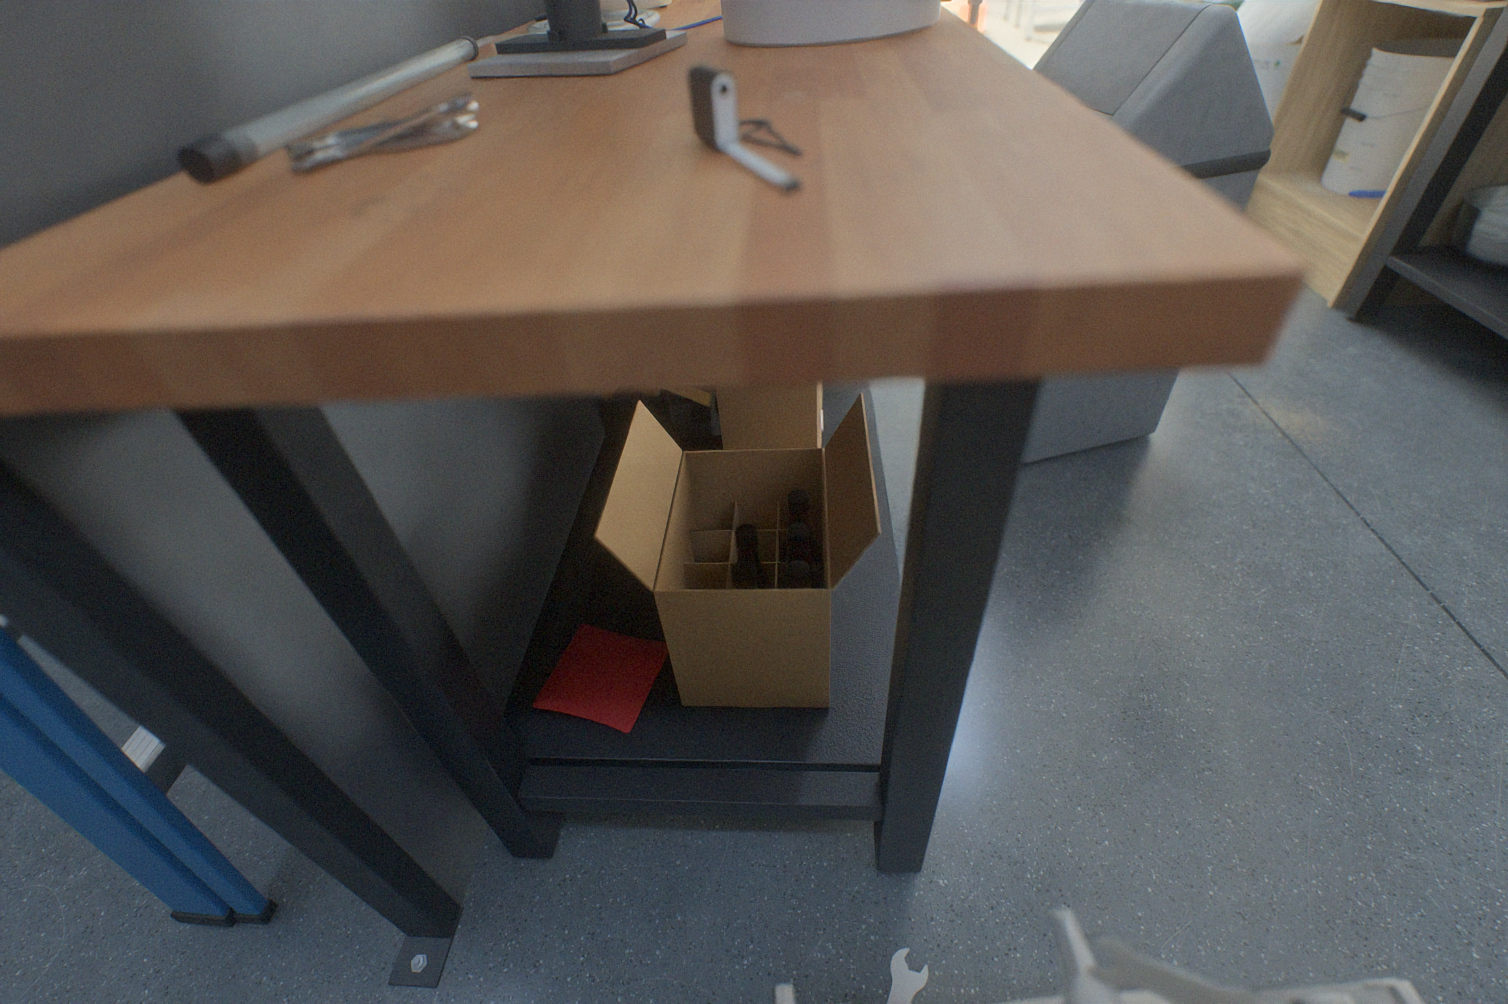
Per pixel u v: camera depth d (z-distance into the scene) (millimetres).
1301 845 916
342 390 317
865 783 828
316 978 894
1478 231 1632
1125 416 1524
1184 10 1073
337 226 387
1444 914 844
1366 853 902
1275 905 866
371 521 579
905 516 1464
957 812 986
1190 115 1106
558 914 928
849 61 647
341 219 396
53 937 959
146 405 331
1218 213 295
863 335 281
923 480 481
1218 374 1770
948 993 825
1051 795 993
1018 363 285
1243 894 878
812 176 384
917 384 1853
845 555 746
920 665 598
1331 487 1424
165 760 769
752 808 829
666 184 395
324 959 910
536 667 999
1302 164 2272
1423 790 956
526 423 1191
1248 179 1209
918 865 892
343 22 734
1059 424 1488
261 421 465
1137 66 1111
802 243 309
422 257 336
